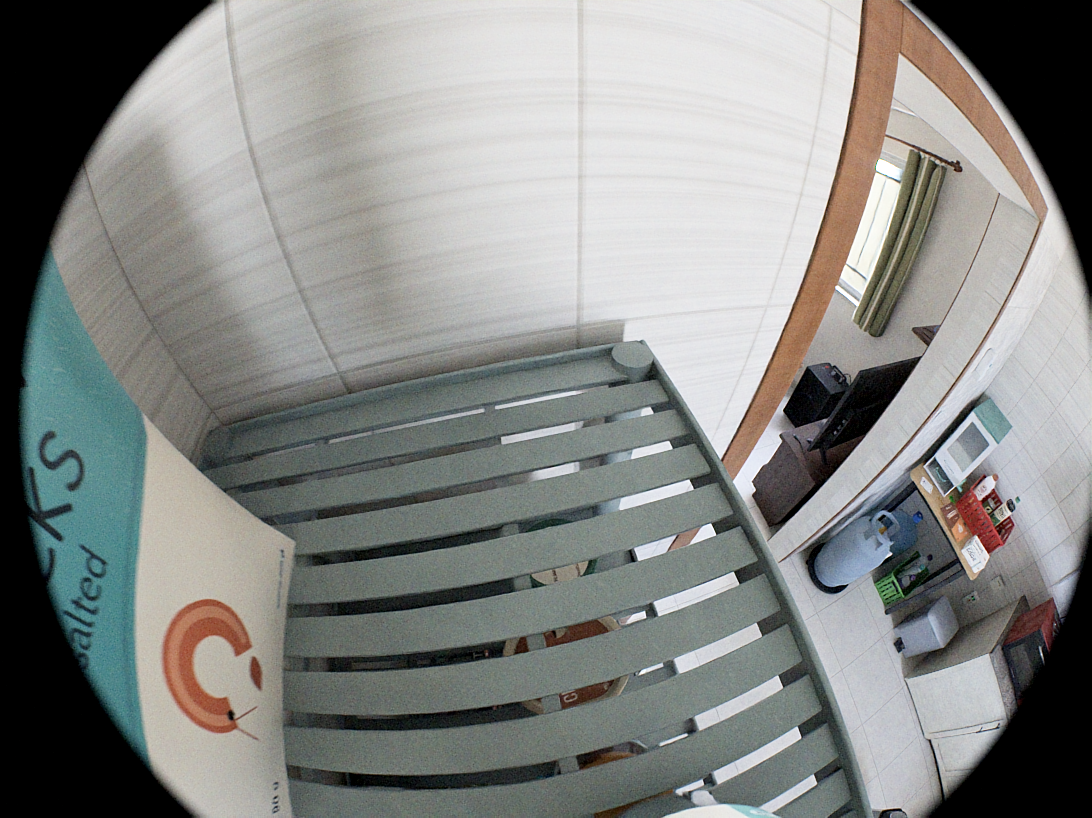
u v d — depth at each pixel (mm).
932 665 1039
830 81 151
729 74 155
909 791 635
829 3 96
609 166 199
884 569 1685
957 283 1134
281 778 79
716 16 121
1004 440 977
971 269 562
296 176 149
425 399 253
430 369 285
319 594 157
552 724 122
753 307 319
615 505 418
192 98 79
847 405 1375
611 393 254
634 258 256
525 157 185
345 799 85
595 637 150
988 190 713
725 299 304
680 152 198
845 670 1328
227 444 218
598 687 201
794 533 1678
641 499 564
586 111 169
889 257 1480
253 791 55
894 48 108
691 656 1538
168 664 50
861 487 1203
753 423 472
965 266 1046
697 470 210
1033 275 432
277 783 74
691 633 148
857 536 1400
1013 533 877
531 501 199
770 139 193
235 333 203
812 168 213
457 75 137
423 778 241
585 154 190
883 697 1144
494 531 447
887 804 646
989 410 979
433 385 260
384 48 112
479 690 132
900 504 1794
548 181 200
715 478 207
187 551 78
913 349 1567
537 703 194
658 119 178
